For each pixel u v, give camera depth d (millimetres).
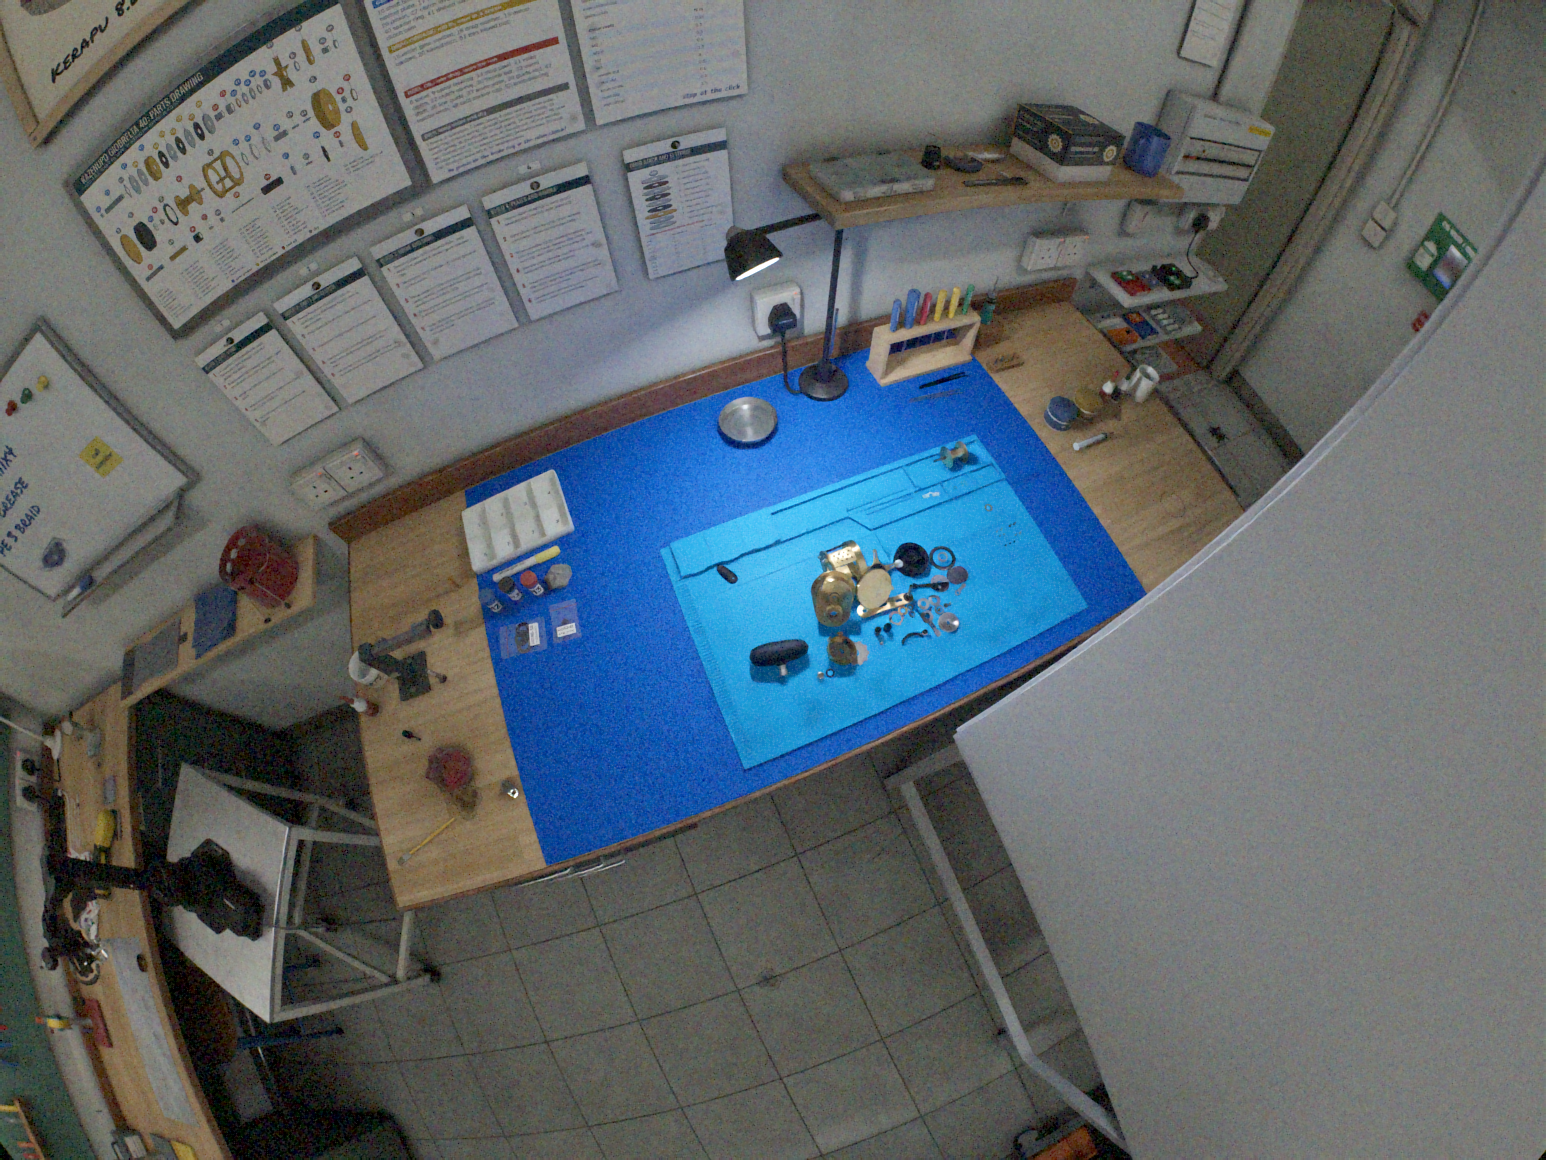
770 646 841
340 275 573
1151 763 373
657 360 1001
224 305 500
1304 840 225
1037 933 1310
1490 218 575
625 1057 1182
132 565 691
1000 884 1383
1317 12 702
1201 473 1018
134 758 772
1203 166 856
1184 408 2138
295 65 310
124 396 472
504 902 1376
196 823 775
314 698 1430
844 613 862
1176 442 1054
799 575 927
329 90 362
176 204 338
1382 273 1177
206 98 265
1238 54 615
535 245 693
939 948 1314
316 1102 957
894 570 928
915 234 952
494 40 419
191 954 631
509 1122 1050
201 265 424
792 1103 1121
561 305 801
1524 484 80
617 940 1341
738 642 880
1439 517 125
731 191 754
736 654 872
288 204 447
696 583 925
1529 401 69
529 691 852
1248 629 255
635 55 509
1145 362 1519
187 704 1116
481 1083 1105
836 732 819
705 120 635
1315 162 1165
